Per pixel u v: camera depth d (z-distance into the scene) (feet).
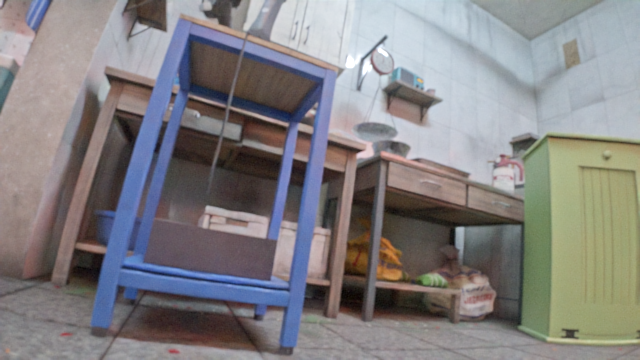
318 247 4.298
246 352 2.150
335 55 5.828
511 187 5.952
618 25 7.617
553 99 9.393
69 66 3.129
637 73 7.024
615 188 4.100
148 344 1.912
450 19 8.895
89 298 2.711
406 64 7.807
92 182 3.214
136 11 4.243
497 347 3.363
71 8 3.213
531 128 9.589
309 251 2.428
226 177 5.557
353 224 6.410
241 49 2.534
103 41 3.407
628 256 3.817
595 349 3.338
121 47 4.091
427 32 8.359
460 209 5.142
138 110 3.487
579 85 8.641
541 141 4.729
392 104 7.385
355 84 7.054
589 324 3.709
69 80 3.110
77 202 3.103
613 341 3.520
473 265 7.072
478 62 9.046
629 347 3.265
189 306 3.323
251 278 2.443
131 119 3.537
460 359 2.691
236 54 2.606
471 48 9.035
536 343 3.696
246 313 3.497
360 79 7.106
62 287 2.849
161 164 3.143
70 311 2.175
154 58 5.397
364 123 5.599
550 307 3.911
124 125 4.161
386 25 7.782
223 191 5.494
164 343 2.000
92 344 1.675
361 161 5.069
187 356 1.854
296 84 3.141
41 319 1.831
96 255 4.362
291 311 2.293
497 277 6.423
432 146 7.663
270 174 5.712
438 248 7.186
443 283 5.001
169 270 2.094
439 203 4.947
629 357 2.698
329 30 5.878
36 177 2.845
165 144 3.191
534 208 4.870
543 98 9.740
